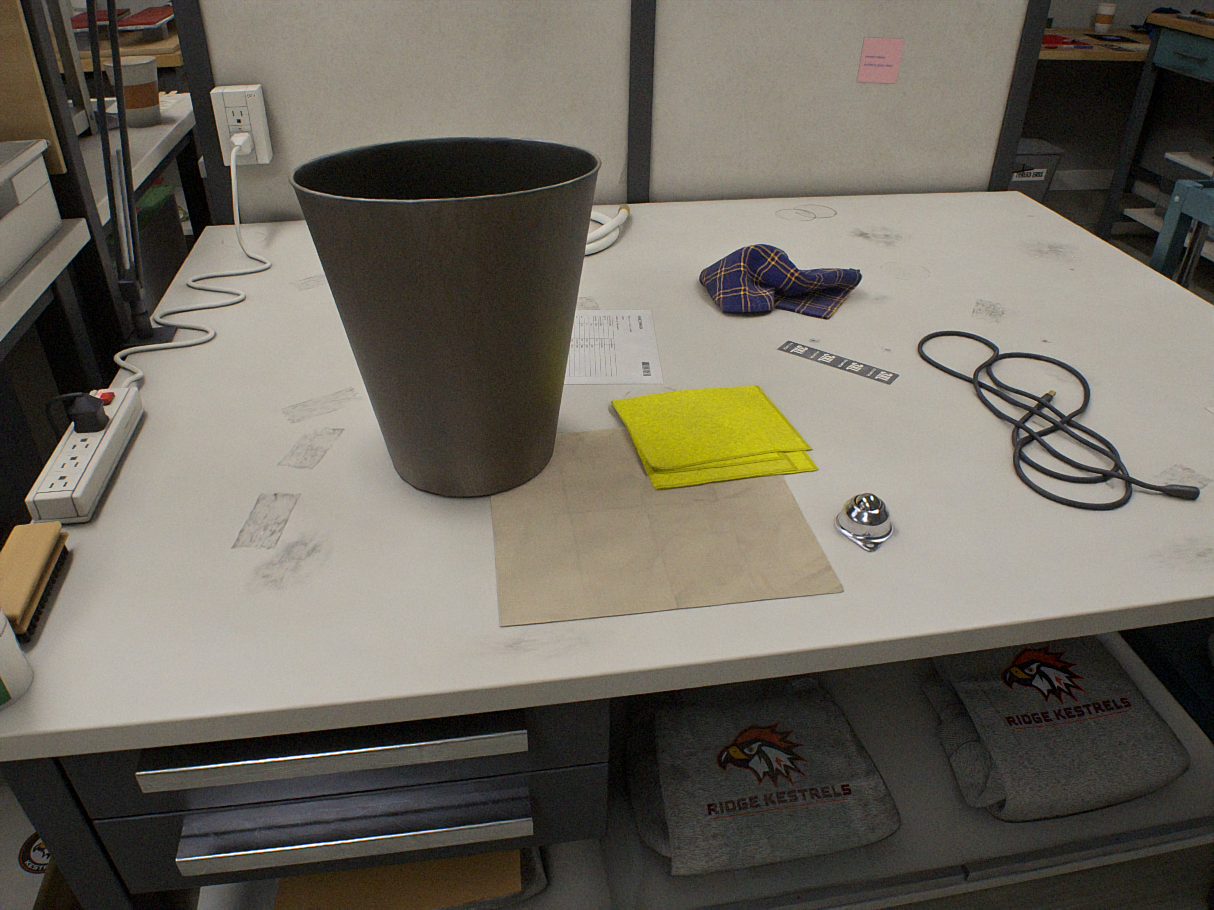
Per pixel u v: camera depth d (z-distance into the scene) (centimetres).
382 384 82.1
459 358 78.5
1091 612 75.0
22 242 101.2
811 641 72.1
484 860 105.0
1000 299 129.5
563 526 84.2
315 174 80.6
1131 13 390.4
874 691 140.7
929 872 112.6
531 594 76.4
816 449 95.6
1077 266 141.1
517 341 79.3
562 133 156.6
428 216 70.7
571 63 150.4
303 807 76.9
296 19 139.9
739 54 153.8
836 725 126.4
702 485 89.8
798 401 104.1
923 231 153.3
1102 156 427.2
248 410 101.6
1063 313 125.8
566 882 113.7
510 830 77.6
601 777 80.9
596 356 112.9
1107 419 101.4
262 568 78.9
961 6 154.9
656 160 161.8
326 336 117.5
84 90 148.9
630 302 126.9
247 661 69.7
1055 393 105.0
